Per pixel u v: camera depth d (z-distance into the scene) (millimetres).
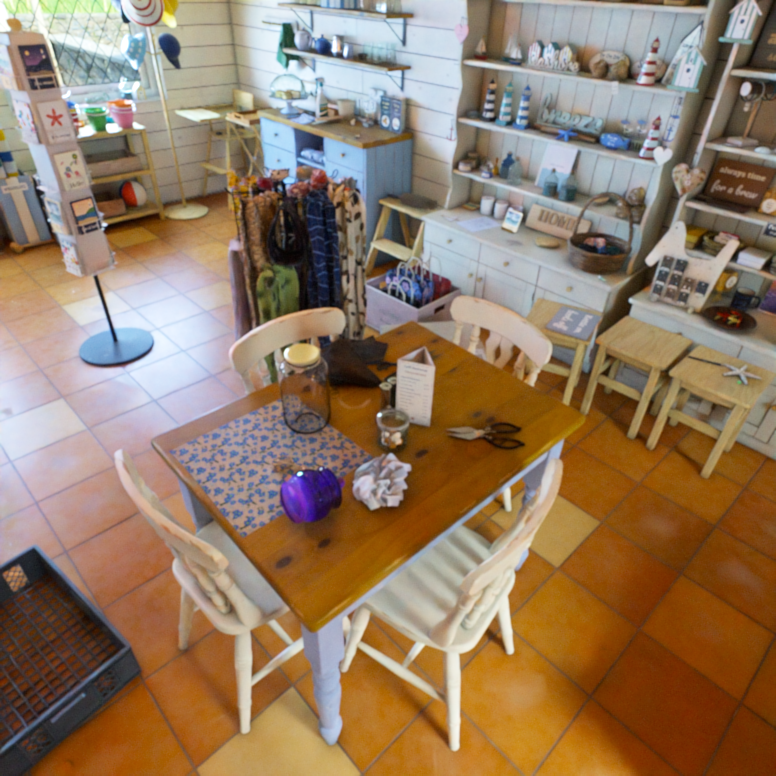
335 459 1514
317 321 1974
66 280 3951
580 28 2871
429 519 1360
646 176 2922
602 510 2399
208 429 1599
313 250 2393
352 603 1201
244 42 4910
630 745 1676
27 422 2747
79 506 2338
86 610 1899
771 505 2452
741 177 2601
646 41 2684
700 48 2386
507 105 3186
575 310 2851
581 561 2188
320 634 1241
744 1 2191
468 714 1729
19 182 4171
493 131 3463
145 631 1913
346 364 1786
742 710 1767
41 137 2521
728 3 2356
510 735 1686
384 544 1298
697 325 2642
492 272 3388
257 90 5049
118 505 2347
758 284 2750
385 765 1614
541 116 3138
